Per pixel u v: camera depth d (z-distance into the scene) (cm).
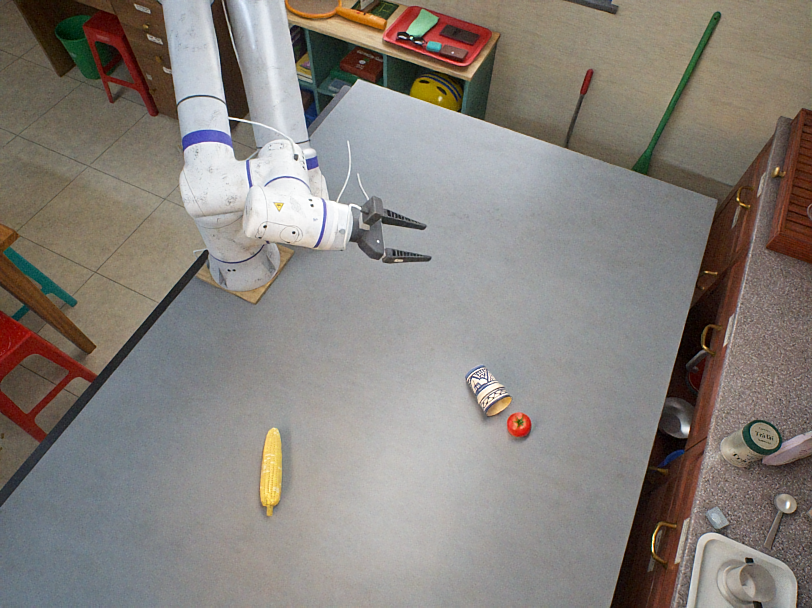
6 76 331.6
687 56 213.3
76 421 138.6
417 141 190.8
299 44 271.6
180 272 260.5
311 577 121.1
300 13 242.5
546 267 164.2
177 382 144.2
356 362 147.7
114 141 304.6
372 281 161.0
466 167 184.7
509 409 141.3
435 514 128.1
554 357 149.0
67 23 317.9
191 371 145.8
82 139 305.1
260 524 126.6
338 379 145.1
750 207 188.8
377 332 152.4
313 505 128.8
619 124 248.5
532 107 262.2
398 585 120.4
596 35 222.8
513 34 238.4
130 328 245.0
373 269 163.2
